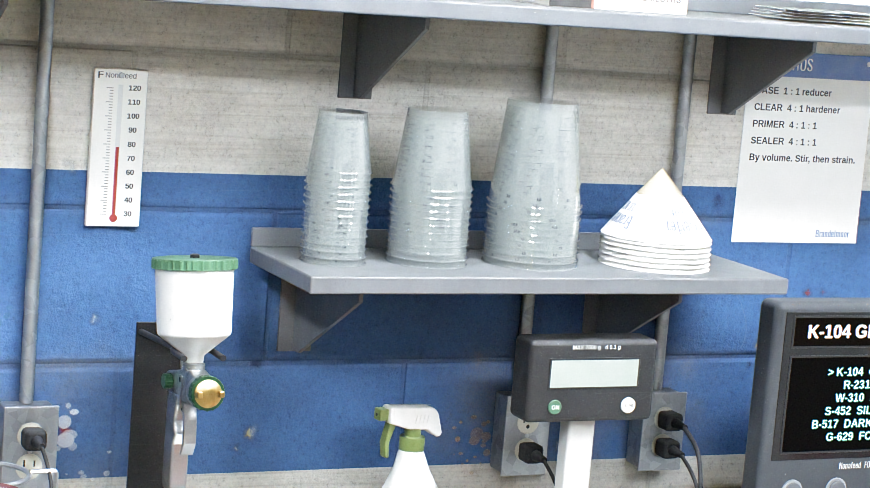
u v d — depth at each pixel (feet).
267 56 9.007
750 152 10.096
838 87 10.243
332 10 8.244
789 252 10.294
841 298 9.865
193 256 8.420
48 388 8.852
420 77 9.320
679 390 10.164
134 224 8.858
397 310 9.466
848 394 9.838
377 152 9.295
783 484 9.782
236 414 9.226
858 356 9.826
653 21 8.847
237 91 8.978
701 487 9.659
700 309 10.135
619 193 9.841
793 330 9.648
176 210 8.954
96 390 8.941
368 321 9.415
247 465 9.289
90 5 8.652
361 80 9.103
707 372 10.213
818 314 9.695
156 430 8.877
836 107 10.258
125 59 8.751
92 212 8.774
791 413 9.721
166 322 8.339
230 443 9.238
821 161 10.275
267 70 9.018
